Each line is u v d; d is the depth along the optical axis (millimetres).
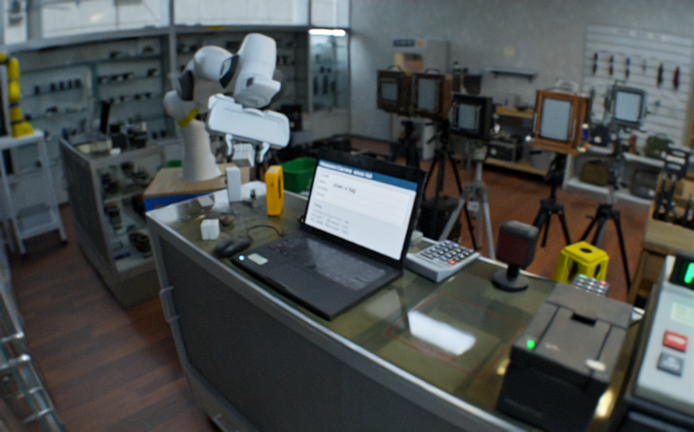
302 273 877
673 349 429
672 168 1829
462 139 5534
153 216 1208
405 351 672
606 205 1911
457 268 913
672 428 361
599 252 991
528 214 3715
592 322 534
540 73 4545
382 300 818
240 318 998
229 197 1315
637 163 4032
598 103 4157
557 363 453
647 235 1305
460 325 736
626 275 1972
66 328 1988
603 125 3964
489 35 4831
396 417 657
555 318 537
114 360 1806
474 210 2349
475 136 2057
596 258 963
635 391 407
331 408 832
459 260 931
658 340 450
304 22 5692
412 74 2433
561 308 560
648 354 435
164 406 1572
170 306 1351
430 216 2720
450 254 966
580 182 4340
